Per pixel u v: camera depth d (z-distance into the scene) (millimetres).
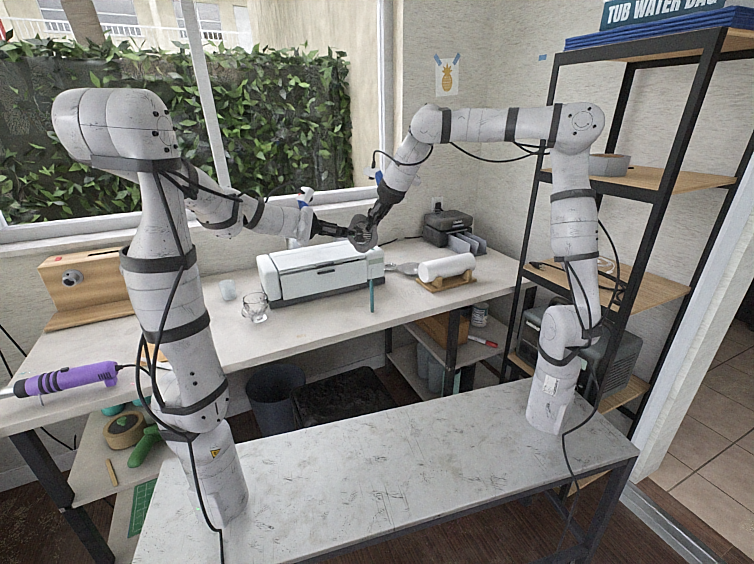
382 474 785
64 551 1209
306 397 1205
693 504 1318
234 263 1459
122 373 889
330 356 1868
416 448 843
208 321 549
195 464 615
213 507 663
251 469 801
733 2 718
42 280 1201
